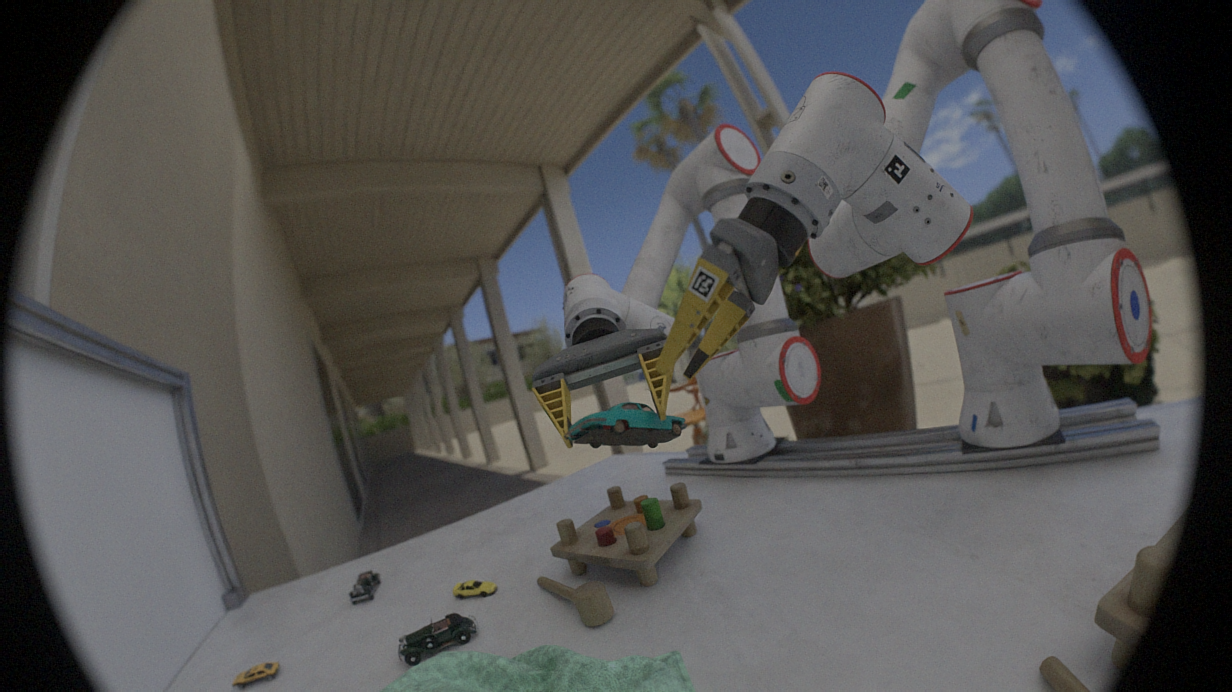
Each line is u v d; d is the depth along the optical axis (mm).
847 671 196
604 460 1211
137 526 311
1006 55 198
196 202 787
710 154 595
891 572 276
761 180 261
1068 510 196
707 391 723
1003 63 205
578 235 3320
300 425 2168
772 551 405
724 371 675
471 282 5859
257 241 1657
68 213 230
